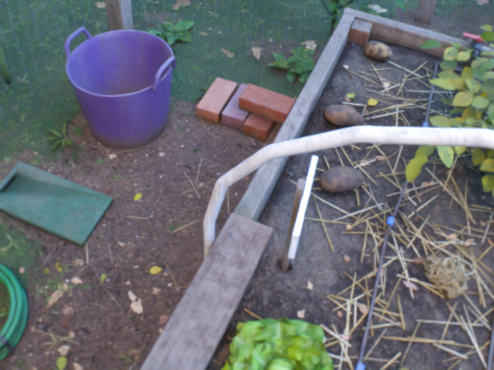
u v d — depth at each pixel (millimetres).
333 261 988
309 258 992
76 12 2539
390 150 1229
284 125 1197
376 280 946
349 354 837
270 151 708
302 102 1262
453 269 940
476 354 835
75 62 1818
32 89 2073
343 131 637
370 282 954
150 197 1687
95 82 1953
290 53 2346
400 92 1398
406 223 1056
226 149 1872
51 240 1532
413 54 1542
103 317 1350
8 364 1219
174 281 1451
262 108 1899
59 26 2437
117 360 1258
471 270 970
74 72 1805
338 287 940
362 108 1344
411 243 1018
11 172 1696
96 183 1719
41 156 1798
